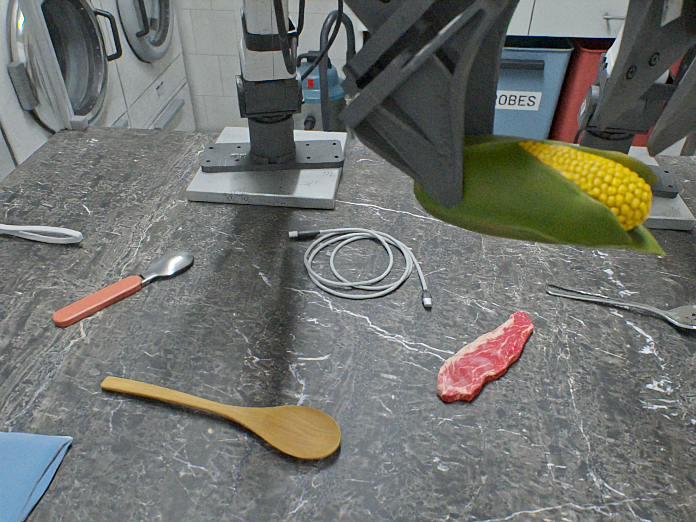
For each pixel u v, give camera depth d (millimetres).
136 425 489
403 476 453
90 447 472
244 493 441
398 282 630
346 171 839
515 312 603
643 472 458
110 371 536
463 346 564
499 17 333
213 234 711
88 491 442
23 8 825
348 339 570
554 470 459
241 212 750
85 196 778
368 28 314
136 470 456
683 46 342
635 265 668
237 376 532
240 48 702
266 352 556
